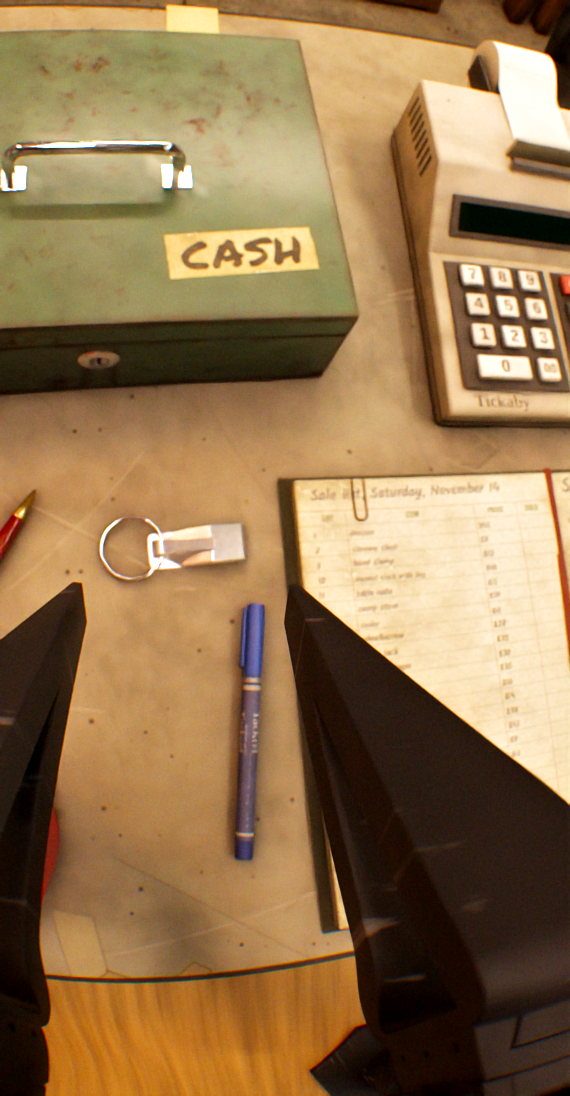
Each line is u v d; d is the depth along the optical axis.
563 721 0.440
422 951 0.078
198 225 0.417
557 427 0.545
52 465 0.429
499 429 0.529
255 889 0.364
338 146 0.594
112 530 0.425
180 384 0.473
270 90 0.476
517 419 0.514
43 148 0.373
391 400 0.513
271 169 0.448
